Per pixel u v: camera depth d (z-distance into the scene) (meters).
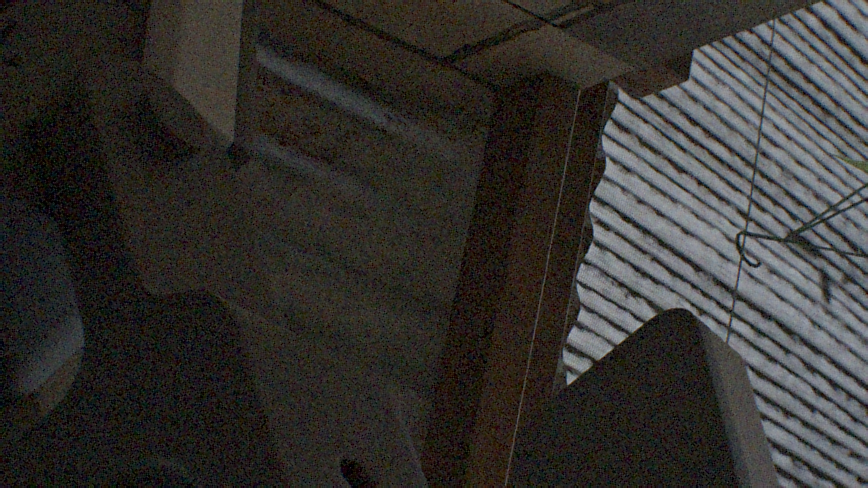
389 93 1.969
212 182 0.126
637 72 2.014
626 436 0.180
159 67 0.138
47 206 0.120
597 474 0.180
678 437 0.175
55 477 0.110
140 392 0.108
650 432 0.178
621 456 0.179
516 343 1.723
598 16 1.669
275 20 1.798
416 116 1.988
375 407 0.111
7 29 0.147
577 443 0.185
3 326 0.125
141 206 0.117
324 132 1.909
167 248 0.116
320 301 1.877
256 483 0.100
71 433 0.110
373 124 1.934
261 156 1.850
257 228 1.846
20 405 0.132
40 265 0.122
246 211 0.127
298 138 1.897
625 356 0.188
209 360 0.105
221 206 0.125
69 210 0.118
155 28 0.145
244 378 0.103
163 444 0.105
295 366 0.107
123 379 0.109
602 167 2.109
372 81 1.879
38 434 0.112
